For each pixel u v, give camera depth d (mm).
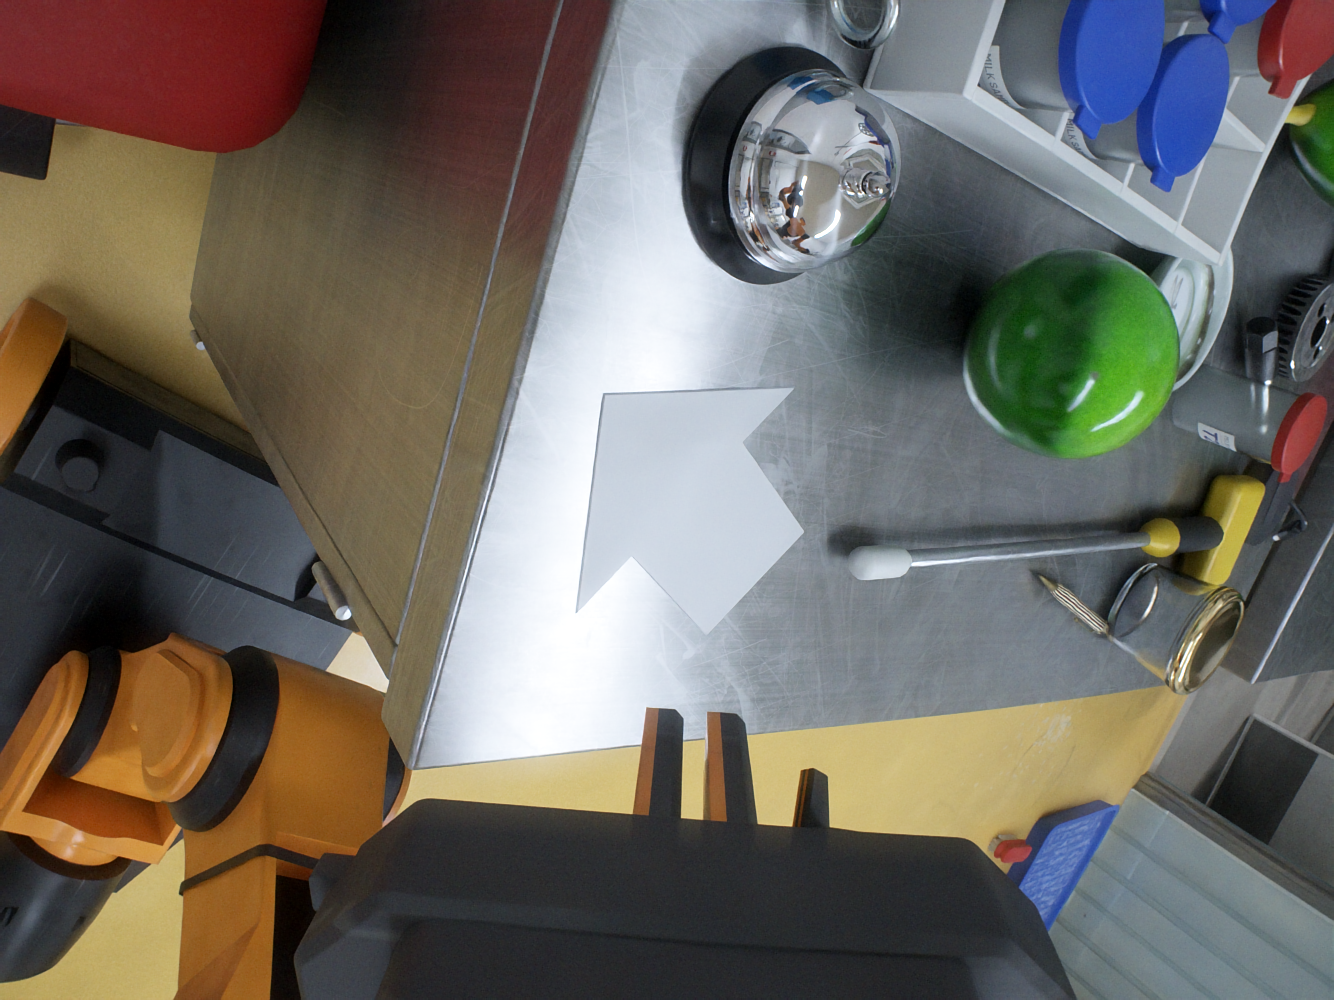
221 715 614
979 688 568
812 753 2151
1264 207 532
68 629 964
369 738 684
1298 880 3042
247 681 640
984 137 345
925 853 136
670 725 197
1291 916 3056
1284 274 581
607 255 306
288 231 587
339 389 465
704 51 294
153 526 951
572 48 291
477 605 336
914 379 416
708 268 330
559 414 321
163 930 1382
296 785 618
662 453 352
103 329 1017
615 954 119
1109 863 3581
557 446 326
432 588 345
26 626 937
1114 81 284
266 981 515
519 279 308
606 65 279
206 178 1013
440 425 353
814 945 120
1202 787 4172
